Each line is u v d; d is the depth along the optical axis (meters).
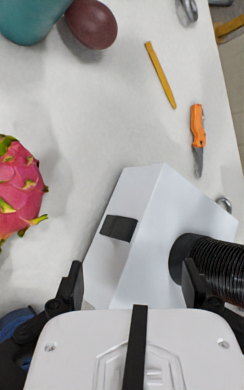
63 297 0.174
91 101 0.405
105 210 0.425
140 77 0.462
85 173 0.401
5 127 0.333
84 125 0.399
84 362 0.116
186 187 0.384
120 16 0.433
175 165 0.521
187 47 0.532
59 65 0.373
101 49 0.383
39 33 0.317
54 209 0.373
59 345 0.126
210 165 0.588
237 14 2.273
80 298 0.201
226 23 2.003
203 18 0.561
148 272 0.343
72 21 0.347
